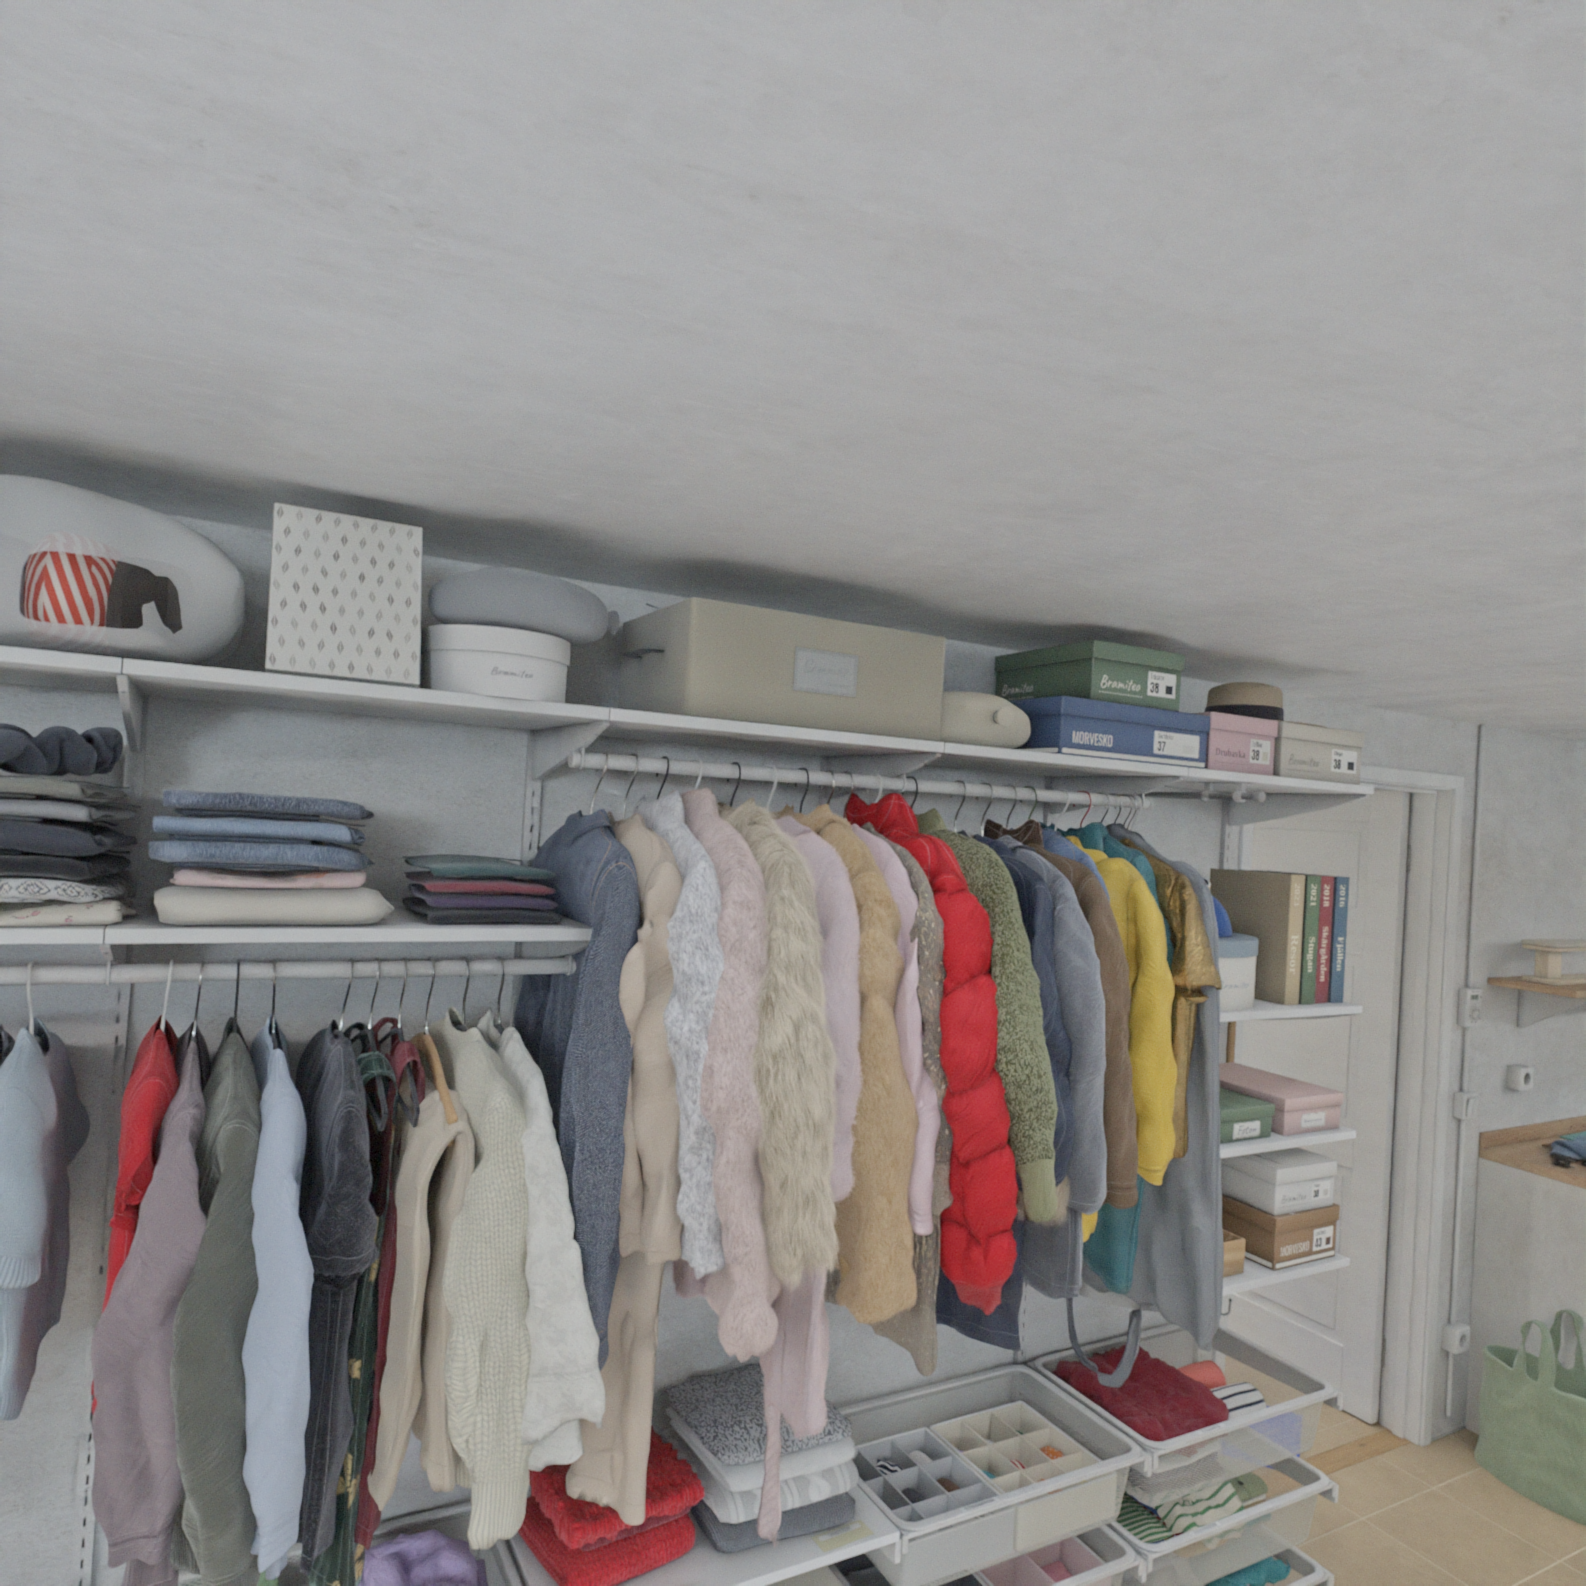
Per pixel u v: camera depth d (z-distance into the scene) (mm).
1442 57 559
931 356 953
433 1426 1427
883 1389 2370
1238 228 726
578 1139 1421
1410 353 894
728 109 633
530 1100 1477
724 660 1720
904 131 644
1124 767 2120
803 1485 1873
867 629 1849
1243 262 768
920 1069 1656
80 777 1637
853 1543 1851
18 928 1268
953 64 585
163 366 1080
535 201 742
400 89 632
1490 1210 3430
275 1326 1237
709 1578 1746
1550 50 549
